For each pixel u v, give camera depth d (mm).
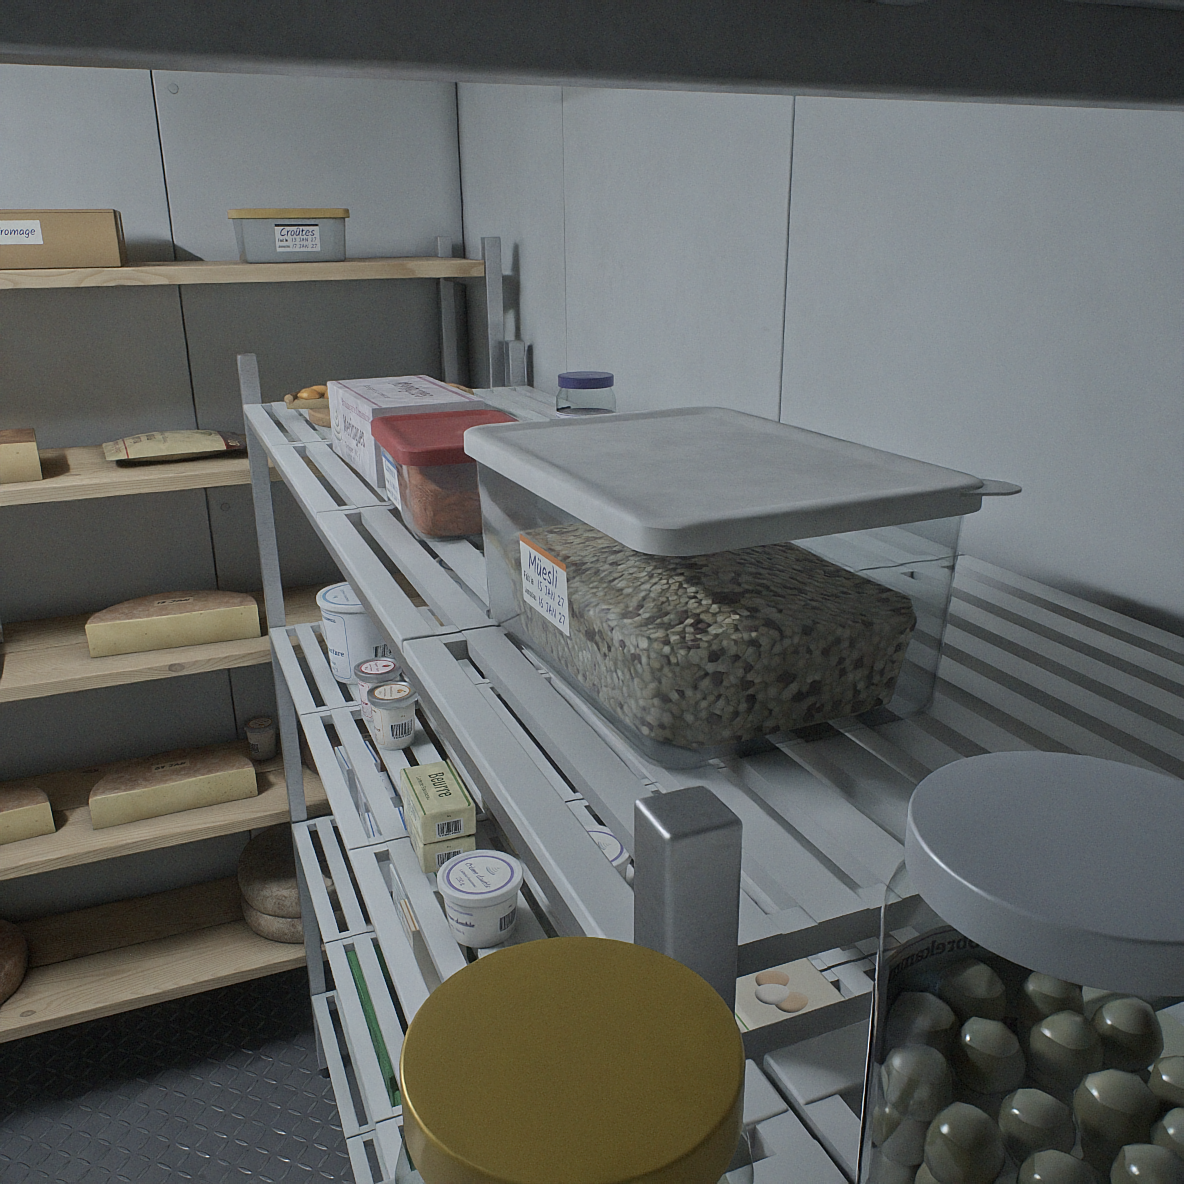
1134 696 648
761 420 770
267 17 205
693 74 240
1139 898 223
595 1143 183
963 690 660
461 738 619
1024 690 671
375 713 1437
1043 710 631
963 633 750
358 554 947
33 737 2219
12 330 1988
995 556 922
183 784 2061
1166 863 235
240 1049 2321
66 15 193
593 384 1260
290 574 2325
